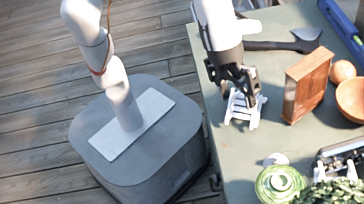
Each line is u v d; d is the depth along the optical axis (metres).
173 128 1.378
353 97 0.780
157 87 1.531
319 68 0.697
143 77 1.584
